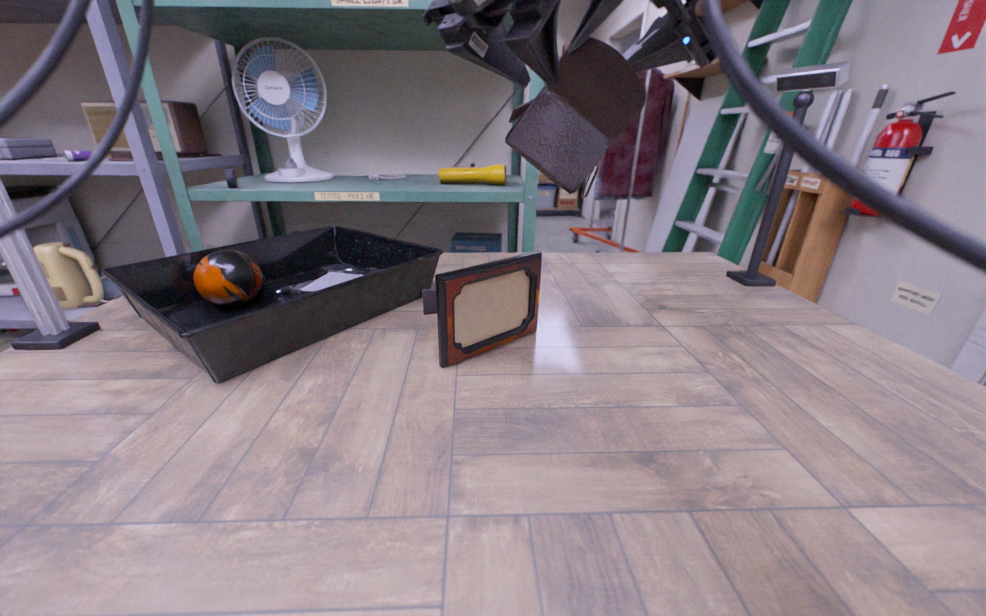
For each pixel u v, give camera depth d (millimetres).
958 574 249
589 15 350
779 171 668
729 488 309
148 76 851
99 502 293
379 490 305
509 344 518
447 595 235
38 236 1337
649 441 355
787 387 433
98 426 368
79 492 301
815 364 478
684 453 342
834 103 1539
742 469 326
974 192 1136
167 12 845
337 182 1111
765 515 287
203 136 1229
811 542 268
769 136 1634
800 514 288
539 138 408
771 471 324
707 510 290
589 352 500
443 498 298
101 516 282
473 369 462
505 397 413
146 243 1463
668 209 2744
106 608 228
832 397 417
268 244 717
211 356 408
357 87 1265
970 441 358
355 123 1307
